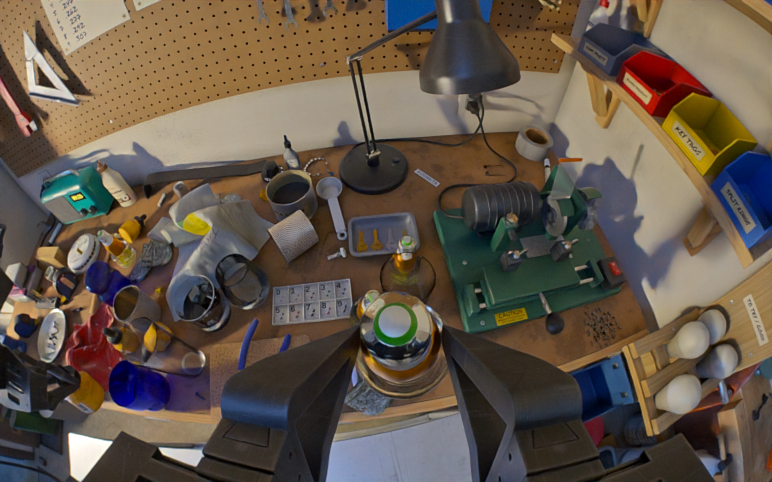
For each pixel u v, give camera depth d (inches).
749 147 8.33
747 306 9.41
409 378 4.86
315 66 22.53
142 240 24.68
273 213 25.93
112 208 27.52
